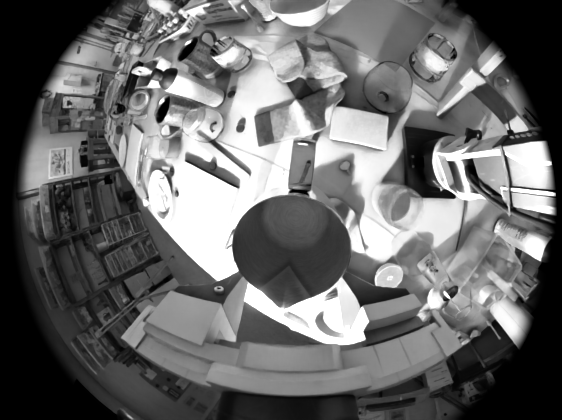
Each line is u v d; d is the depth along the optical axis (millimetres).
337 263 115
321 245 186
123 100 539
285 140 311
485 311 174
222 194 385
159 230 1892
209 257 470
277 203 199
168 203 497
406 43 136
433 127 191
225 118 340
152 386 810
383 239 294
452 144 122
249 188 367
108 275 1280
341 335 362
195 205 431
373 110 233
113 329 842
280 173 333
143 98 449
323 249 171
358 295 76
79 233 908
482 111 108
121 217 1717
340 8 146
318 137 288
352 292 81
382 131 218
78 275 784
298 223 201
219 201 394
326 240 182
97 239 1293
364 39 172
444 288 162
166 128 422
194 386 1331
